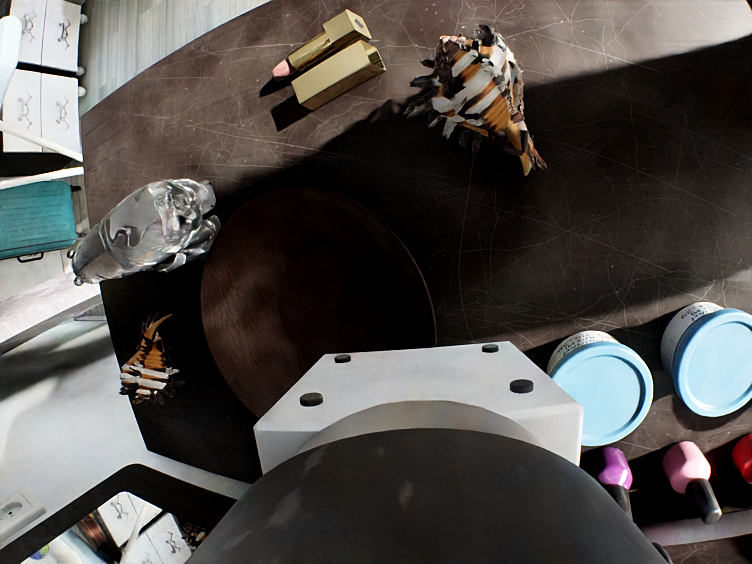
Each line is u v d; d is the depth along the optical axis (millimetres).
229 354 272
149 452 452
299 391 99
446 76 154
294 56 226
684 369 165
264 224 248
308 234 260
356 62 212
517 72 173
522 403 76
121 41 1300
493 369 104
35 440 462
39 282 1529
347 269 265
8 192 1178
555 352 224
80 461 416
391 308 260
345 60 214
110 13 1298
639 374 177
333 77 219
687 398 167
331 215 235
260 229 251
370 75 225
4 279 1330
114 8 1283
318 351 289
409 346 243
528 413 72
